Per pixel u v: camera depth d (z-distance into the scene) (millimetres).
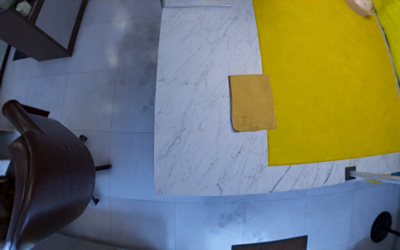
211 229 1443
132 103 1601
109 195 1479
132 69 1650
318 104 695
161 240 1424
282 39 738
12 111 808
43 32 1219
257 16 754
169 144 671
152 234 1431
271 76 711
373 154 663
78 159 1003
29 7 1037
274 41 735
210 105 693
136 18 1738
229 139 675
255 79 691
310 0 779
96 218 1443
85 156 1095
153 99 1607
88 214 1446
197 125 682
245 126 675
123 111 1590
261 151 668
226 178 654
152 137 1558
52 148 815
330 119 686
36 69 1661
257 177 654
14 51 1708
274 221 1451
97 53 1679
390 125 683
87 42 1700
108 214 1452
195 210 1469
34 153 676
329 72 718
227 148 670
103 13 1756
